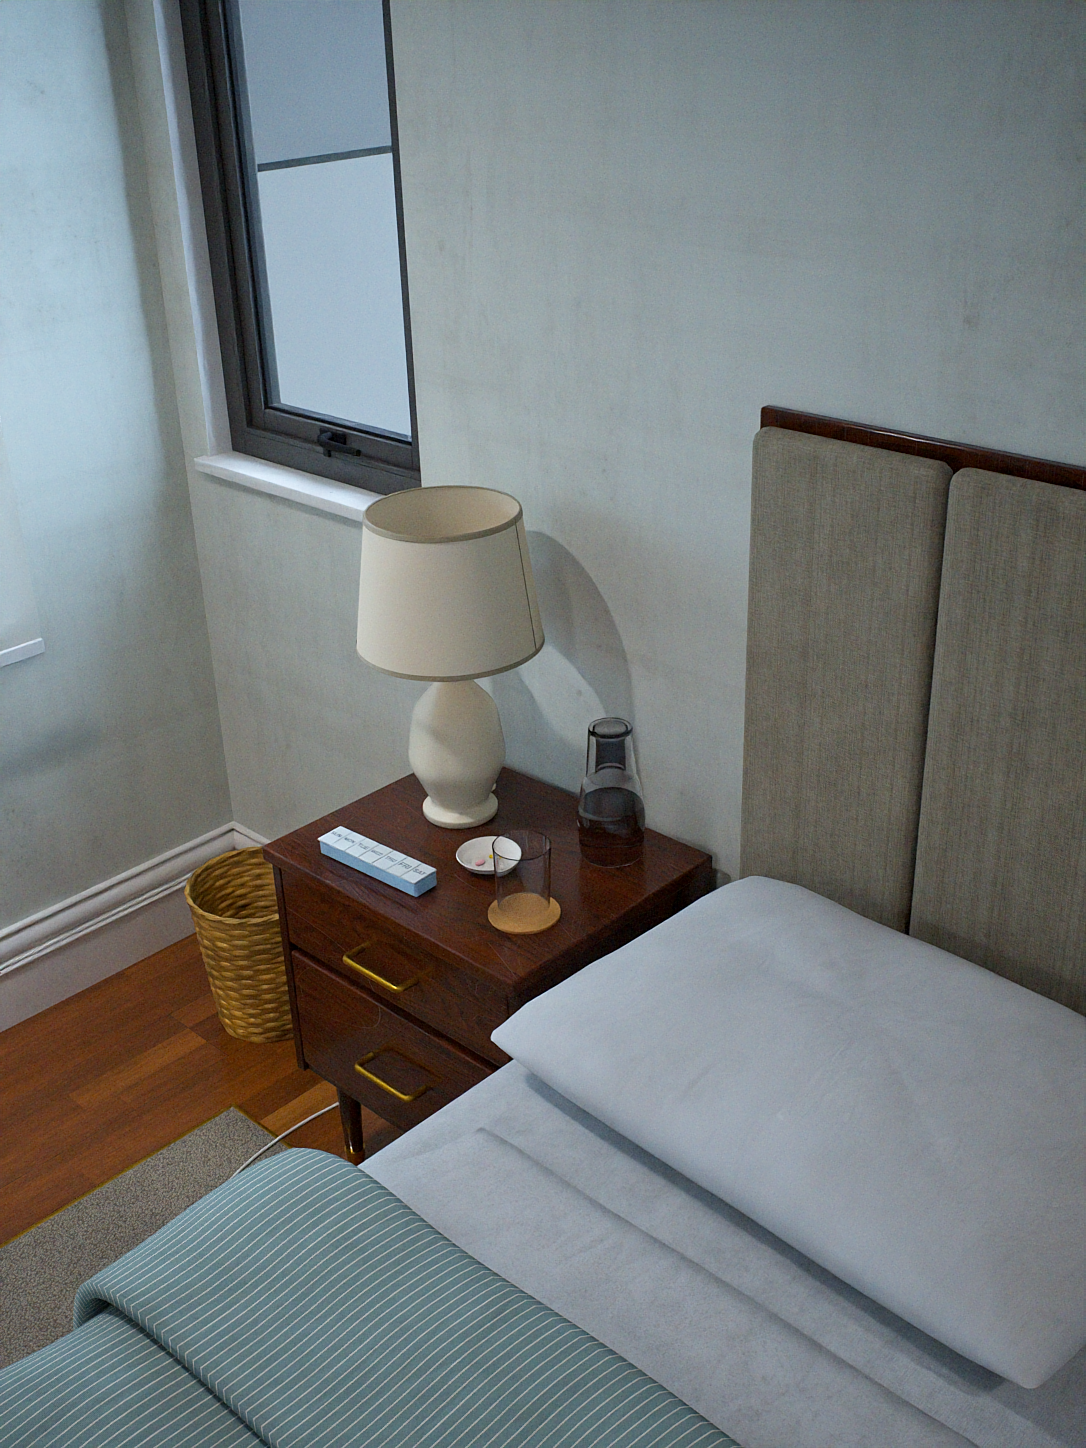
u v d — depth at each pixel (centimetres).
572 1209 156.4
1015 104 152.9
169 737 294.3
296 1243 145.6
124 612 278.9
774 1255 150.5
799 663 189.0
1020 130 153.5
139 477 273.0
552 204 198.7
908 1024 158.5
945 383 168.8
